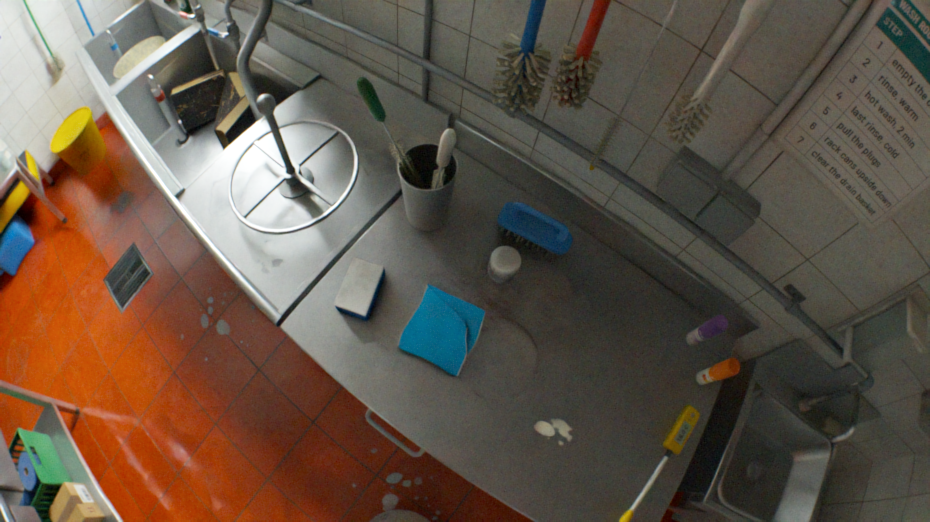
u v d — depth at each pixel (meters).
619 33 0.550
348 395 1.491
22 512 0.379
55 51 1.227
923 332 0.401
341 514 1.261
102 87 1.012
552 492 0.658
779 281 0.676
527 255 0.883
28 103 1.200
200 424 1.306
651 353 0.812
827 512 0.837
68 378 1.195
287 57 1.134
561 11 0.579
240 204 0.882
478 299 0.822
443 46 0.788
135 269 1.671
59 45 1.234
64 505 0.680
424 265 0.840
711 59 0.485
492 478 0.661
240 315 1.561
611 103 0.662
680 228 0.768
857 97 0.352
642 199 0.781
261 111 0.686
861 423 0.727
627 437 0.722
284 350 1.529
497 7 0.641
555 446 0.701
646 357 0.807
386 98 1.012
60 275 1.416
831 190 0.474
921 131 0.295
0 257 1.148
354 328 0.758
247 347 1.504
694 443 0.725
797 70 0.402
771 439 0.877
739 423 0.772
